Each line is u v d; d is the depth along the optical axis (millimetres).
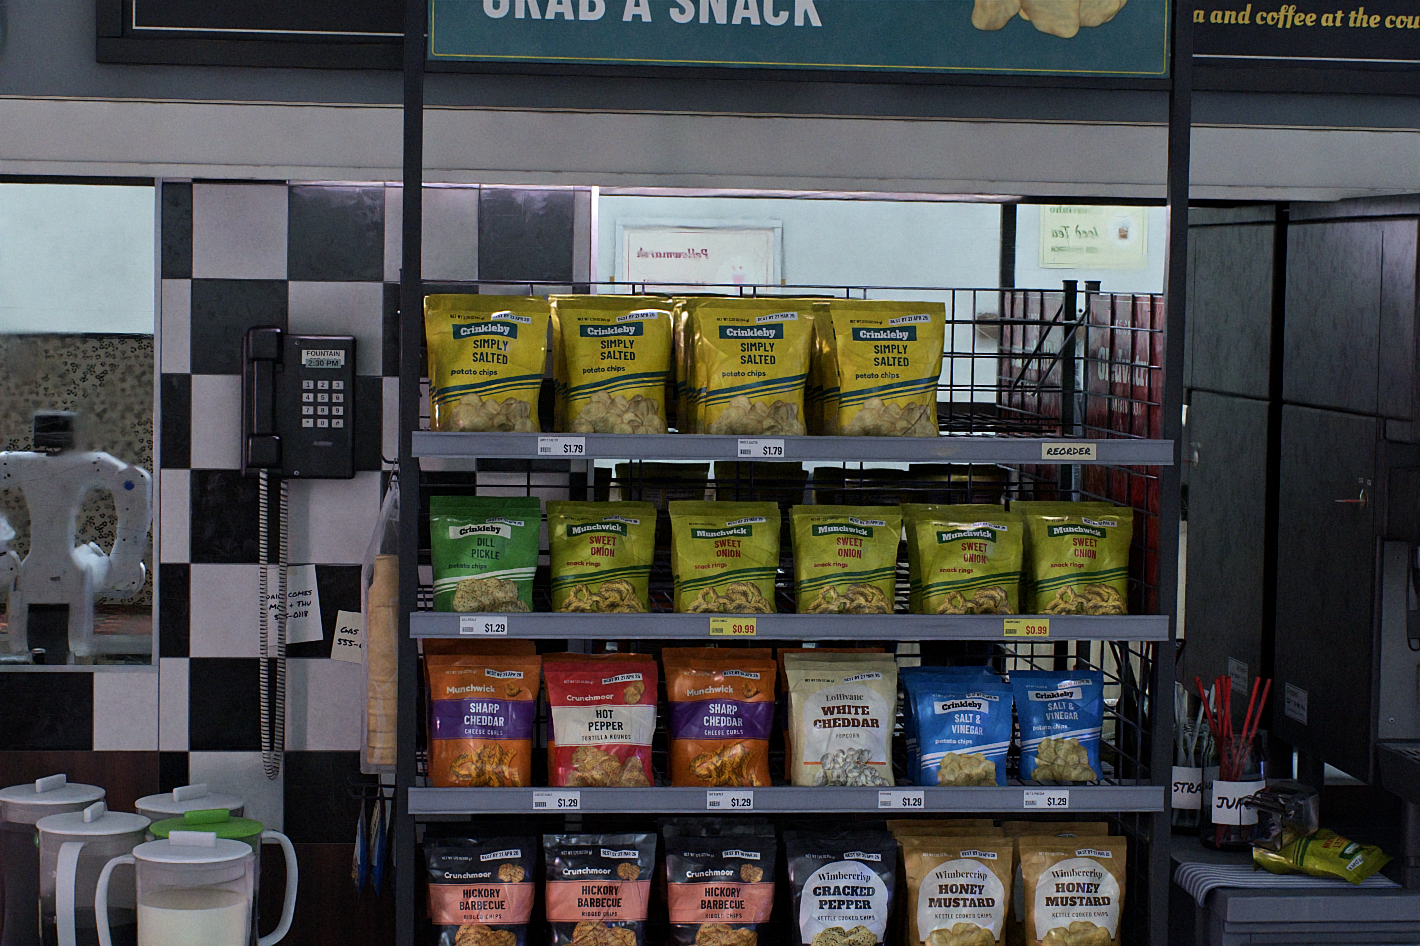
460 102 4284
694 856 4177
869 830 4272
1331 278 4461
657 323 4179
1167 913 4188
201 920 3860
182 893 3960
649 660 4220
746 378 4097
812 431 4370
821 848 4196
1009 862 4228
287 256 4543
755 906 4169
